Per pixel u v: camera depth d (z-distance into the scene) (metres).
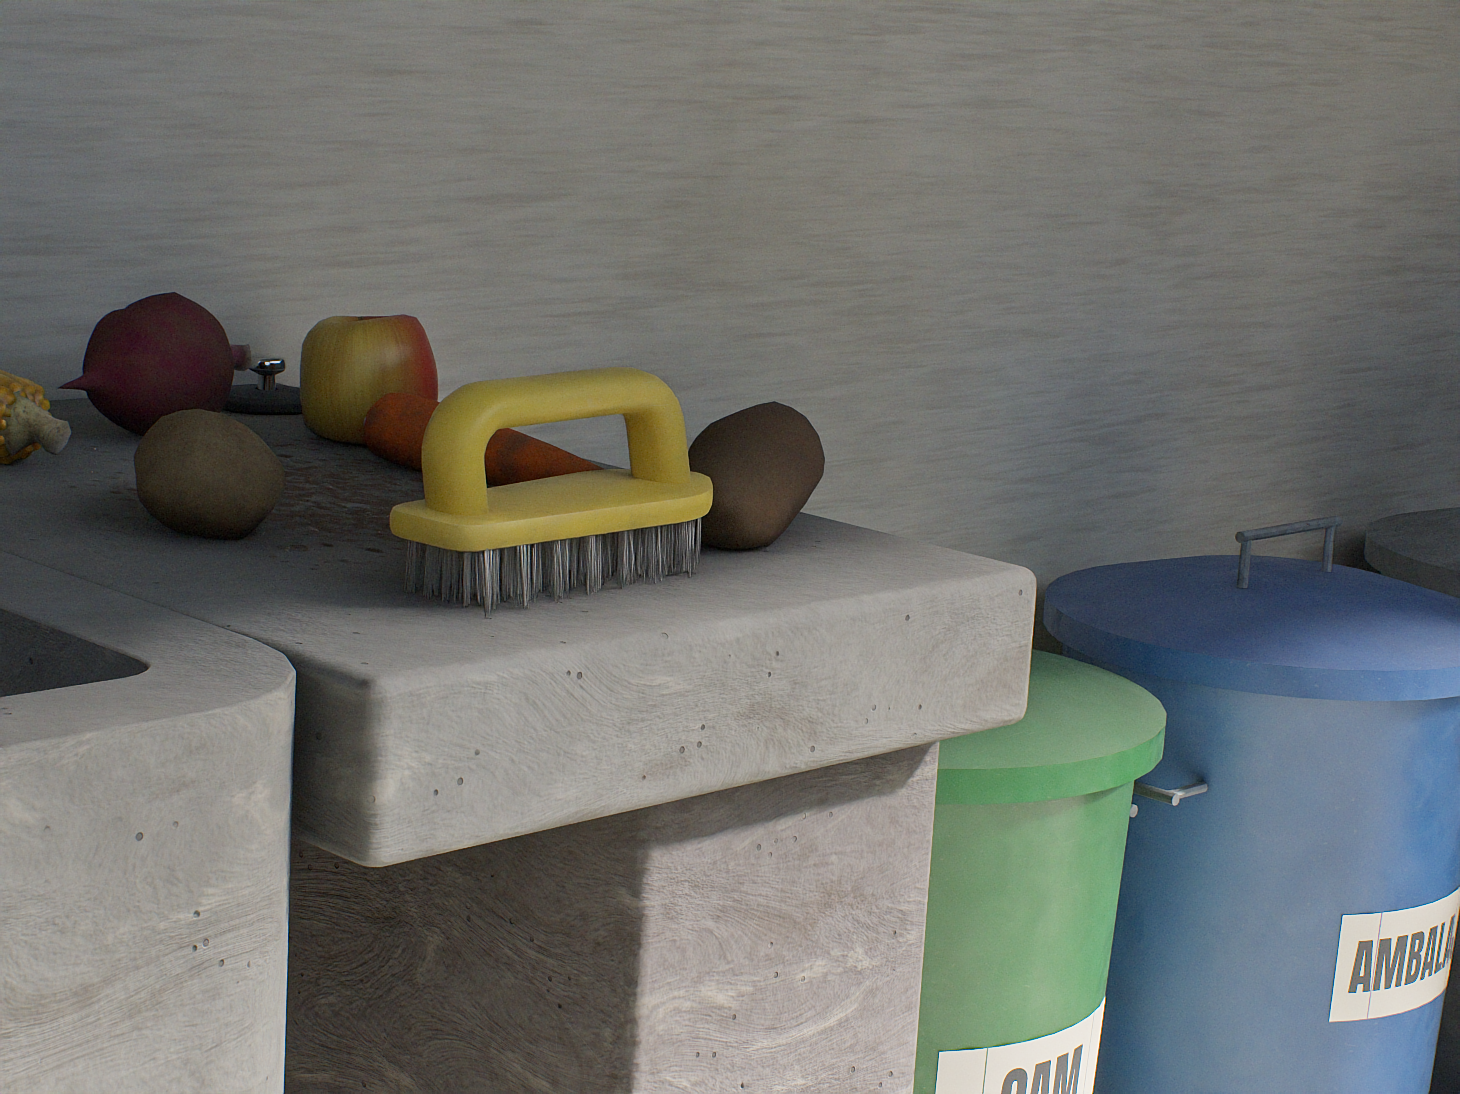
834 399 1.966
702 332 1.867
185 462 1.194
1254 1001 1.945
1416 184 2.419
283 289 1.630
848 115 1.924
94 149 1.528
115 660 1.034
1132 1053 1.991
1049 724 1.659
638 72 1.787
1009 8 2.018
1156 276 2.192
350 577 1.165
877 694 1.200
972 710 1.246
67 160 1.518
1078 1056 1.719
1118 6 2.101
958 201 2.018
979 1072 1.663
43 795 0.923
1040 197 2.079
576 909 1.212
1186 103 2.179
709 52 1.825
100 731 0.934
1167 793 1.890
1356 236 2.370
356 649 1.052
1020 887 1.643
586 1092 1.219
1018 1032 1.670
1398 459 2.477
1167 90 2.160
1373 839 1.924
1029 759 1.615
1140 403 2.207
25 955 0.929
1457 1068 2.286
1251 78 2.230
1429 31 2.390
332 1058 1.343
